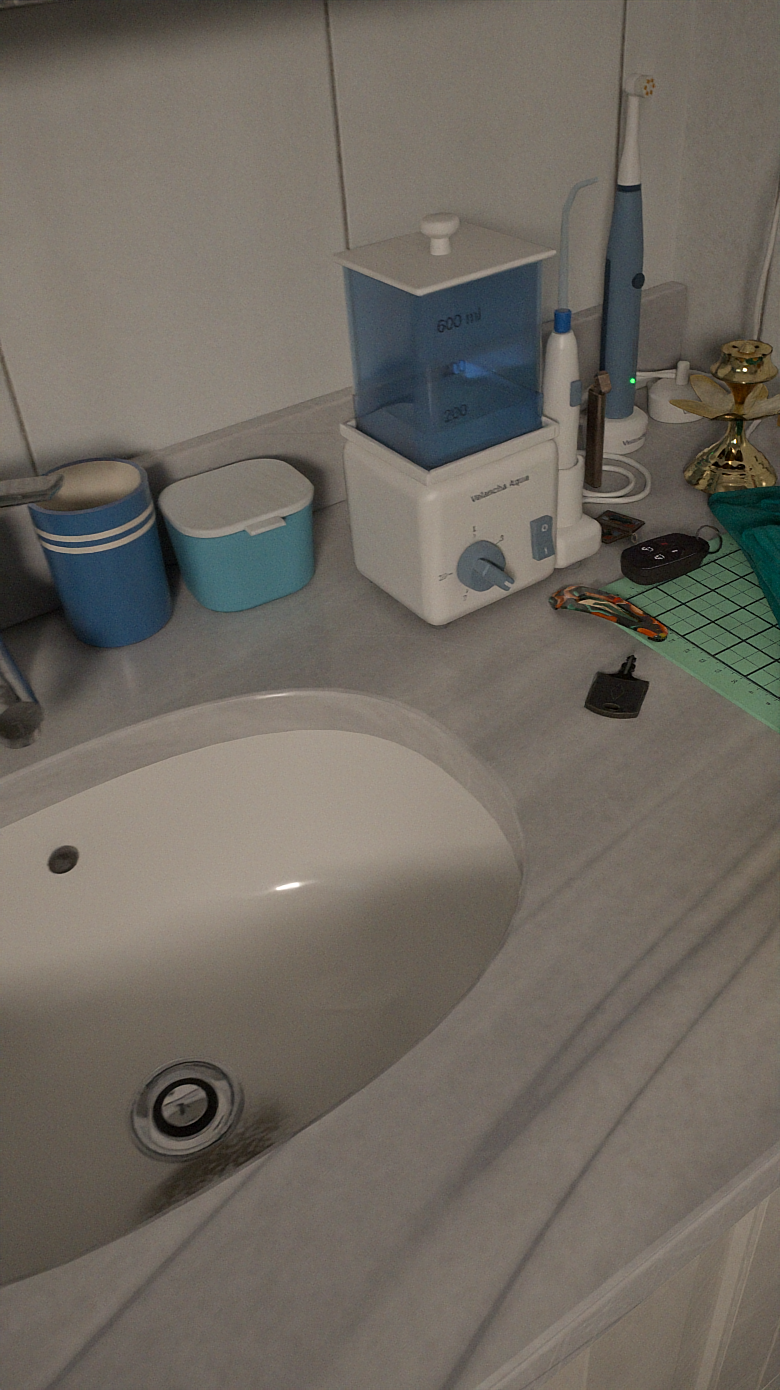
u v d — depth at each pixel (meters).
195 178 0.677
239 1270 0.389
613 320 0.812
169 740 0.653
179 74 0.642
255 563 0.704
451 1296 0.377
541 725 0.613
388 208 0.761
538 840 0.544
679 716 0.611
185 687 0.665
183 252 0.695
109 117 0.632
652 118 0.852
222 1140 0.609
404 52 0.713
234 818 0.704
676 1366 0.612
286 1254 0.393
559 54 0.779
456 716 0.625
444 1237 0.393
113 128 0.636
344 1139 0.426
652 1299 0.518
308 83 0.688
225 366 0.749
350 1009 0.670
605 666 0.652
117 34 0.614
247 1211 0.406
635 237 0.776
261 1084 0.636
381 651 0.680
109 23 0.609
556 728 0.610
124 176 0.652
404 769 0.668
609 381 0.776
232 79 0.660
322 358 0.790
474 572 0.654
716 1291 0.605
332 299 0.771
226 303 0.728
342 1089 0.629
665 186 0.893
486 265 0.581
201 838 0.702
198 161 0.673
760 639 0.657
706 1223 0.398
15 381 0.675
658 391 0.900
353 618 0.711
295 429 0.781
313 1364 0.363
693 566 0.719
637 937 0.493
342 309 0.779
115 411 0.720
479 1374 0.358
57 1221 0.580
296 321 0.763
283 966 0.699
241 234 0.711
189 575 0.718
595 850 0.536
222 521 0.683
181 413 0.748
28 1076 0.648
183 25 0.631
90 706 0.657
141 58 0.626
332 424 0.797
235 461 0.766
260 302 0.741
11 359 0.667
